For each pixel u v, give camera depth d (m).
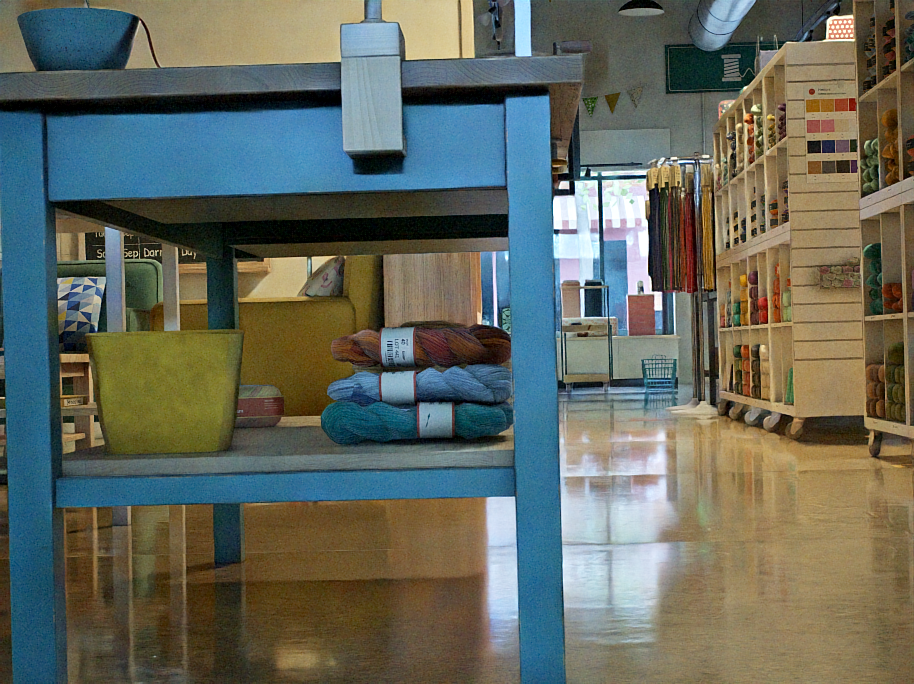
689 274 11.183
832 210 7.599
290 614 2.946
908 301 5.789
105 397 2.408
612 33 18.802
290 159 2.247
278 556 3.795
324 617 2.903
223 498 2.249
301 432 2.935
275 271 9.587
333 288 6.624
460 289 6.336
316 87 2.189
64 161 2.255
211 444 2.425
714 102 18.769
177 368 2.402
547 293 2.220
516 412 2.221
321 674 2.389
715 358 12.732
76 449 6.777
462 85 2.184
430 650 2.556
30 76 2.199
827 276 7.461
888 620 2.716
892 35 6.008
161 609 3.045
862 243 6.515
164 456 2.335
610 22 18.803
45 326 2.238
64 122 2.255
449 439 2.577
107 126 2.254
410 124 2.243
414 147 2.242
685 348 18.773
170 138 2.251
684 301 18.774
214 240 3.602
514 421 2.221
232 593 3.225
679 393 15.296
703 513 4.496
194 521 4.651
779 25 18.751
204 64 9.601
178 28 9.605
